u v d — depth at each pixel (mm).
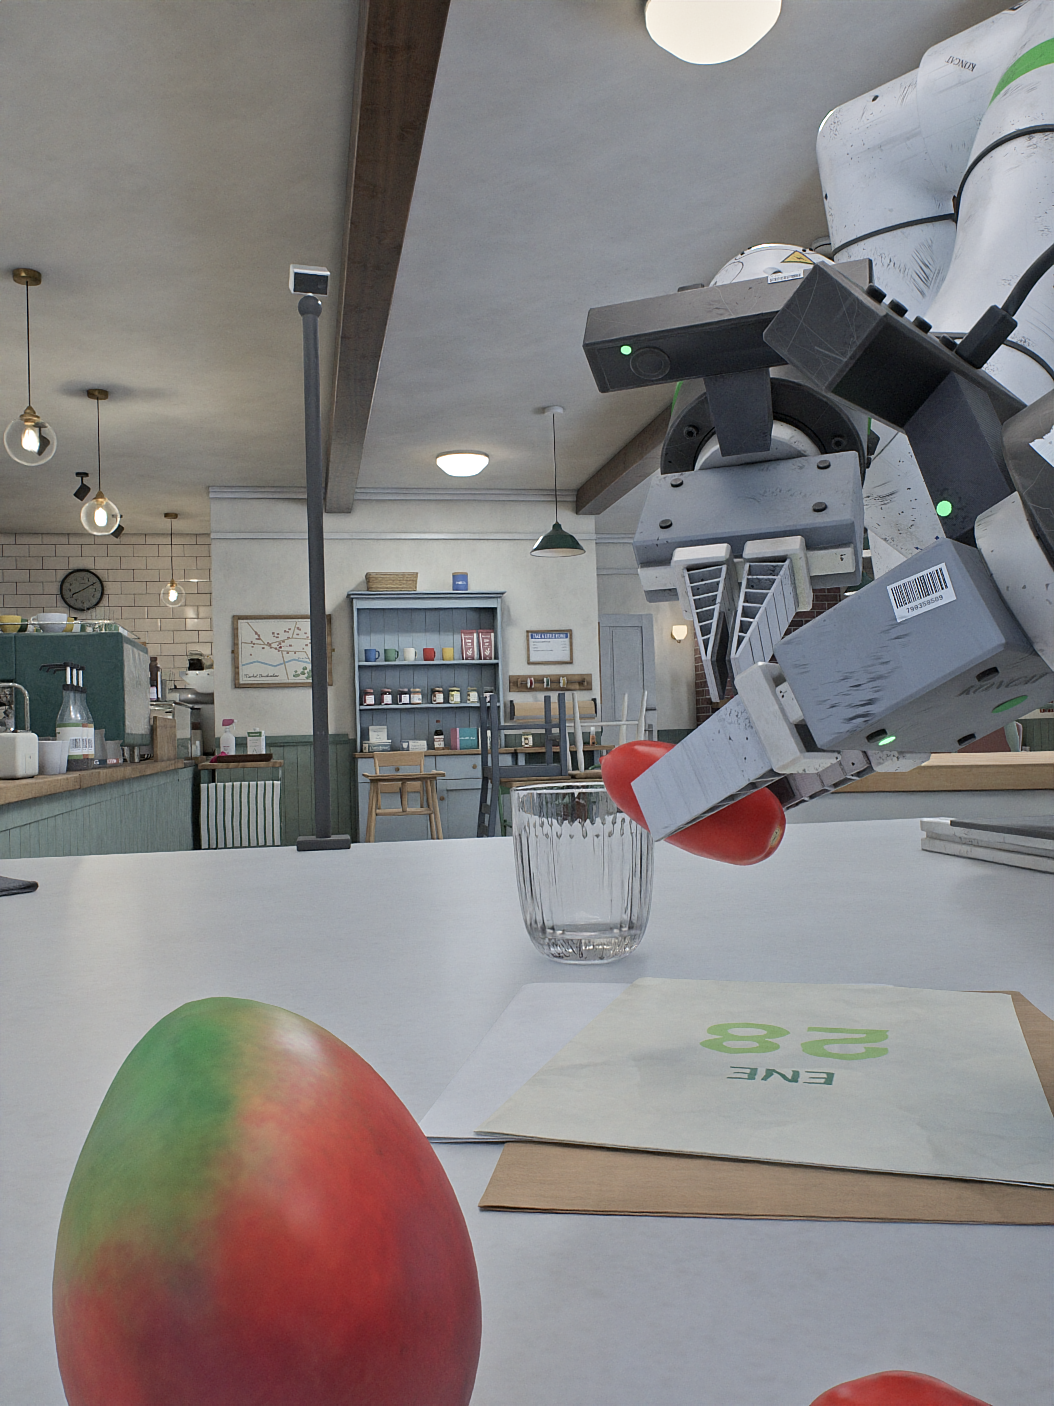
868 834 1300
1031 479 296
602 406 6273
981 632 301
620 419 6545
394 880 1008
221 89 3125
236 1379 152
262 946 701
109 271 4299
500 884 959
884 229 979
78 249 4101
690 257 4328
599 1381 221
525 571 8380
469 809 7832
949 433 345
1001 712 369
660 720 10409
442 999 545
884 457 650
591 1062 420
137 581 9615
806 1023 468
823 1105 366
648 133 3421
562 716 6047
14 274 4255
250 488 7979
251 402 6008
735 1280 259
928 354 331
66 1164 344
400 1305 165
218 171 3572
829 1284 256
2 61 2968
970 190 798
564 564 8435
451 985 576
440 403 6127
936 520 668
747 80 3156
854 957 615
